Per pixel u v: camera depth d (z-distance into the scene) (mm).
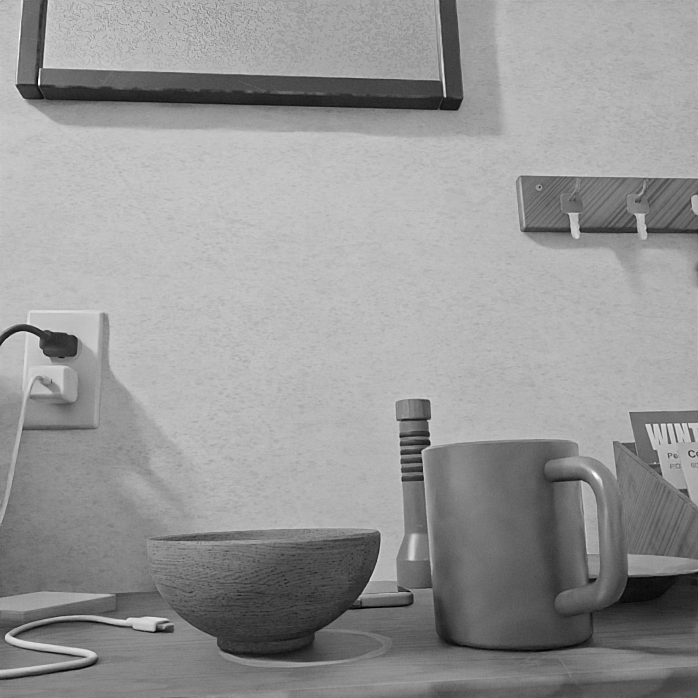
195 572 300
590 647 315
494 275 694
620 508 290
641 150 743
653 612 401
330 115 715
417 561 544
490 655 306
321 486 631
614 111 750
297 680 273
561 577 318
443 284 686
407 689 261
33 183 668
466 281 689
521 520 319
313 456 636
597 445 665
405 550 554
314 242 683
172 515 613
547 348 682
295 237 682
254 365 650
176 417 632
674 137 750
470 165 718
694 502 530
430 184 709
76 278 651
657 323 700
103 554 600
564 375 678
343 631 369
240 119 704
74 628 409
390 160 711
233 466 627
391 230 694
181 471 622
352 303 673
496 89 742
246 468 628
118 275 656
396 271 684
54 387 585
